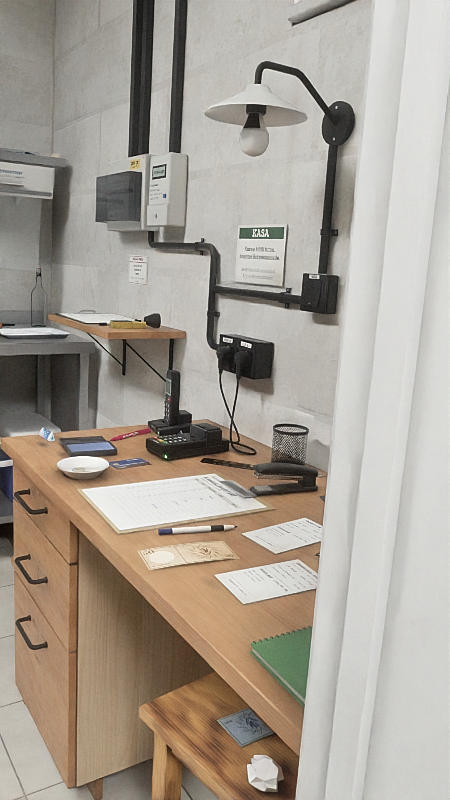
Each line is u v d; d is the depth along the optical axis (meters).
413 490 0.435
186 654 1.529
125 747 1.488
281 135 1.571
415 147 0.401
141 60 2.105
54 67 2.877
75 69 2.664
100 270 2.565
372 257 0.453
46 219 3.003
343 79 1.383
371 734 0.482
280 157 1.580
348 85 1.372
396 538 0.450
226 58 1.748
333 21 1.399
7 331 2.636
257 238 1.666
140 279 2.256
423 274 0.412
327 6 1.400
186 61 1.922
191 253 1.963
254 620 0.857
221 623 0.846
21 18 2.773
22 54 2.806
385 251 0.427
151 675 1.486
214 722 1.109
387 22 0.429
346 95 1.379
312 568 1.015
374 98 0.443
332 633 0.513
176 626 0.872
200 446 1.563
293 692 0.713
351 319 0.475
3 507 2.623
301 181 1.518
